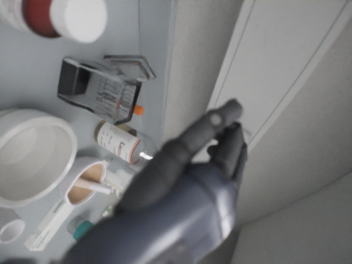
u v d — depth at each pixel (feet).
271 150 1.289
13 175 0.594
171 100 1.443
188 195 0.288
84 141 1.070
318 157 1.118
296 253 1.171
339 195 1.054
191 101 1.347
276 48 0.684
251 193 1.812
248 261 1.778
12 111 0.499
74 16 0.320
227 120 0.396
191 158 0.350
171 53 1.112
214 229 0.319
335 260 0.820
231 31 0.873
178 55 1.125
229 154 0.358
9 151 0.587
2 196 0.470
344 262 0.757
